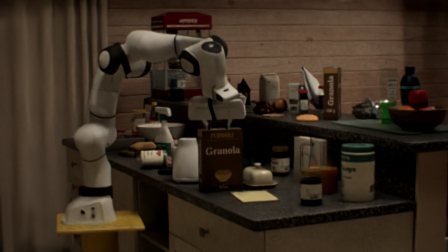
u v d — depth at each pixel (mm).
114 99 3148
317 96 3799
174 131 4229
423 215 2702
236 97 2818
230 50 5962
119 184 3771
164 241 3417
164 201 3642
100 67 3039
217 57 2707
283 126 3451
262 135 3710
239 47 5990
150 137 4223
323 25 6285
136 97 5696
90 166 3157
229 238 2664
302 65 6220
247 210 2590
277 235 2489
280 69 6145
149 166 3483
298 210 2574
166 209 3649
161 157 3479
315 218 2526
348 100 6418
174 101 4776
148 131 4214
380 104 3364
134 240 3611
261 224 2449
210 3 5866
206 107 2831
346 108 6417
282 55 6142
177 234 3106
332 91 3432
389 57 6550
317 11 6237
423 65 6701
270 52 6098
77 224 3145
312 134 3235
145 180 3344
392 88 3177
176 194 3023
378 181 2888
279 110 3877
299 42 6193
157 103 4877
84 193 3178
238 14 5965
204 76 2755
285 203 2693
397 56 6582
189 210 2977
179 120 4653
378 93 6533
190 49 2776
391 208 2645
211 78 2743
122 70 3040
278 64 6134
